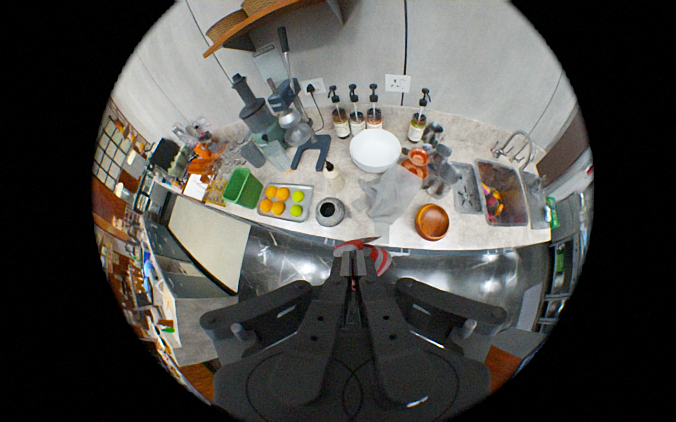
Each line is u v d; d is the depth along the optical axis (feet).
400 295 0.189
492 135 1.794
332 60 1.593
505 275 2.949
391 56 1.389
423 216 1.811
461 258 3.892
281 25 1.054
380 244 1.819
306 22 1.051
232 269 5.024
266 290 4.529
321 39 1.296
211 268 5.142
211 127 3.117
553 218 1.650
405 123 2.328
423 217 1.808
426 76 1.500
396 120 2.321
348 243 0.449
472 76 1.167
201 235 6.082
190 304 2.154
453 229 1.692
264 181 2.585
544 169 2.231
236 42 0.984
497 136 1.748
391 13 0.826
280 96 1.382
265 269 4.905
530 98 0.727
